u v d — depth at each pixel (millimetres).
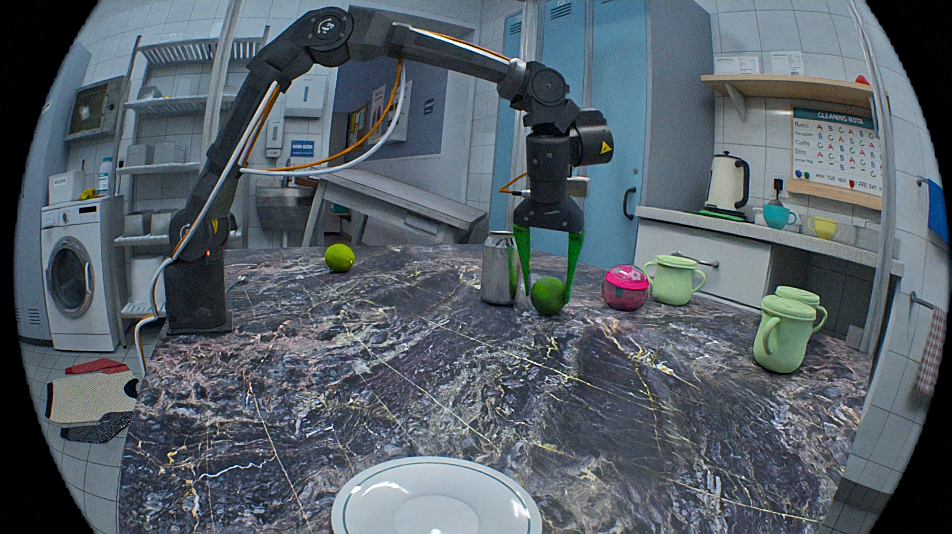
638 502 232
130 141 1758
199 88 1955
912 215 676
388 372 410
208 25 1847
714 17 1302
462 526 203
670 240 1111
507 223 1422
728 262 950
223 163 404
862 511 665
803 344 413
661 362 480
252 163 2280
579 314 669
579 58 1428
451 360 456
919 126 514
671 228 1106
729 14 1233
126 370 1414
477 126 2955
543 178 514
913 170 633
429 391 380
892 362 760
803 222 1117
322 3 2225
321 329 504
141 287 1722
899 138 672
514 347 509
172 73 1811
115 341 1578
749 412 343
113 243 1511
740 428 315
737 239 923
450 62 453
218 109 834
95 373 1273
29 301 1034
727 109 1355
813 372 428
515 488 234
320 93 2303
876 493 632
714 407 360
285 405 317
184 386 304
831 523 732
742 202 1152
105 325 1481
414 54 443
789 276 980
